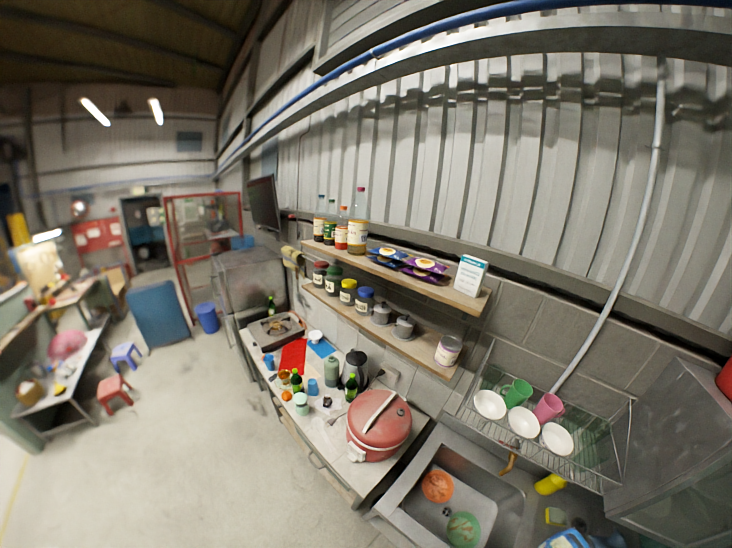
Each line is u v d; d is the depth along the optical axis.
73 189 1.763
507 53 0.303
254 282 1.451
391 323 0.787
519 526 0.304
